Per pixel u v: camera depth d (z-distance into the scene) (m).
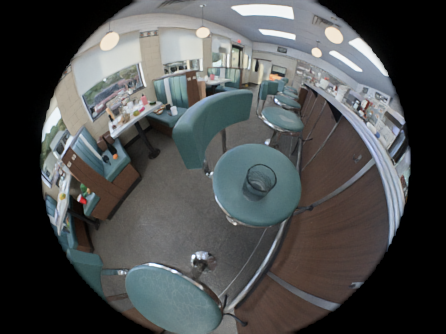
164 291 0.101
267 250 0.723
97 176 0.524
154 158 1.413
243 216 0.280
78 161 0.282
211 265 0.625
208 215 0.964
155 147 1.565
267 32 1.470
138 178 1.105
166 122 1.236
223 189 0.333
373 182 0.119
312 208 0.570
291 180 0.349
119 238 0.611
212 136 0.309
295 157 1.458
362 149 0.230
